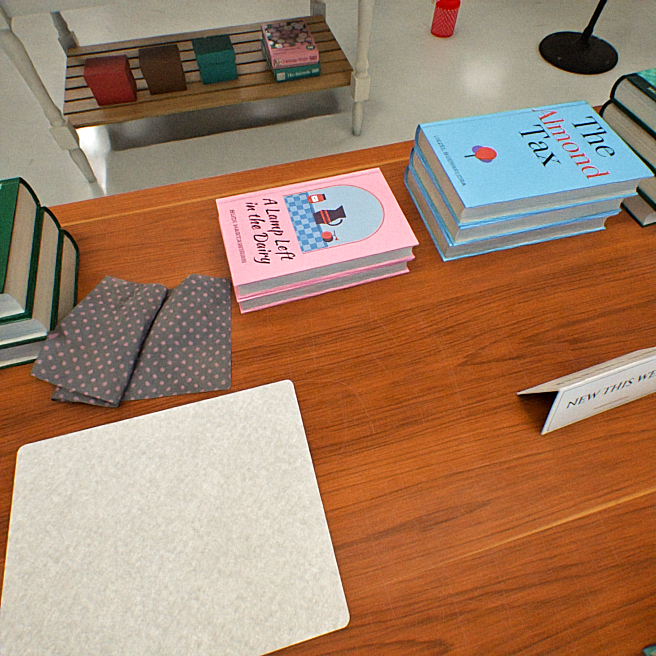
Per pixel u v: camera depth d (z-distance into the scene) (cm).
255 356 46.2
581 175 47.8
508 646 33.1
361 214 49.9
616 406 43.2
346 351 46.5
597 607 34.5
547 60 218.4
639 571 35.8
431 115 195.0
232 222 49.2
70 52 180.9
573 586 35.2
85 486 38.8
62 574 35.2
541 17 244.0
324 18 201.8
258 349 46.6
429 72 213.7
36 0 119.6
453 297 50.3
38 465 39.8
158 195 59.1
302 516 37.6
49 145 182.9
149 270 52.3
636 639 33.4
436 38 231.3
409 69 215.1
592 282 51.5
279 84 168.9
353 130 185.4
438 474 39.8
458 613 34.2
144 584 34.9
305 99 201.2
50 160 177.8
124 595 34.5
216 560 35.8
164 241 54.7
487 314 49.1
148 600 34.3
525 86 207.5
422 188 55.3
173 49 160.5
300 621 33.6
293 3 252.1
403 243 47.6
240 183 60.4
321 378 44.9
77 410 42.9
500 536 37.1
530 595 34.9
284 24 173.0
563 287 51.1
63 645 32.8
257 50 182.6
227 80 169.7
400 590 35.0
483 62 218.7
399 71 214.1
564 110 54.2
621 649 33.1
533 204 48.4
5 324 39.4
